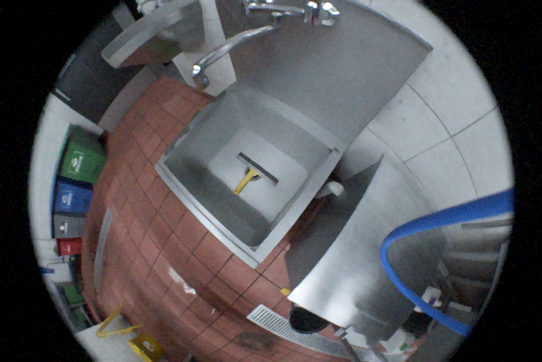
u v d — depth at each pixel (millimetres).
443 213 74
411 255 275
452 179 194
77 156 524
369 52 148
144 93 1103
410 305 242
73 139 403
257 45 285
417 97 161
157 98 1053
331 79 274
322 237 391
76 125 467
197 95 1012
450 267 338
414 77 131
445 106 110
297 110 474
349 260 286
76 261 643
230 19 206
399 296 255
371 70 181
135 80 866
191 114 977
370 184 312
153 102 1048
